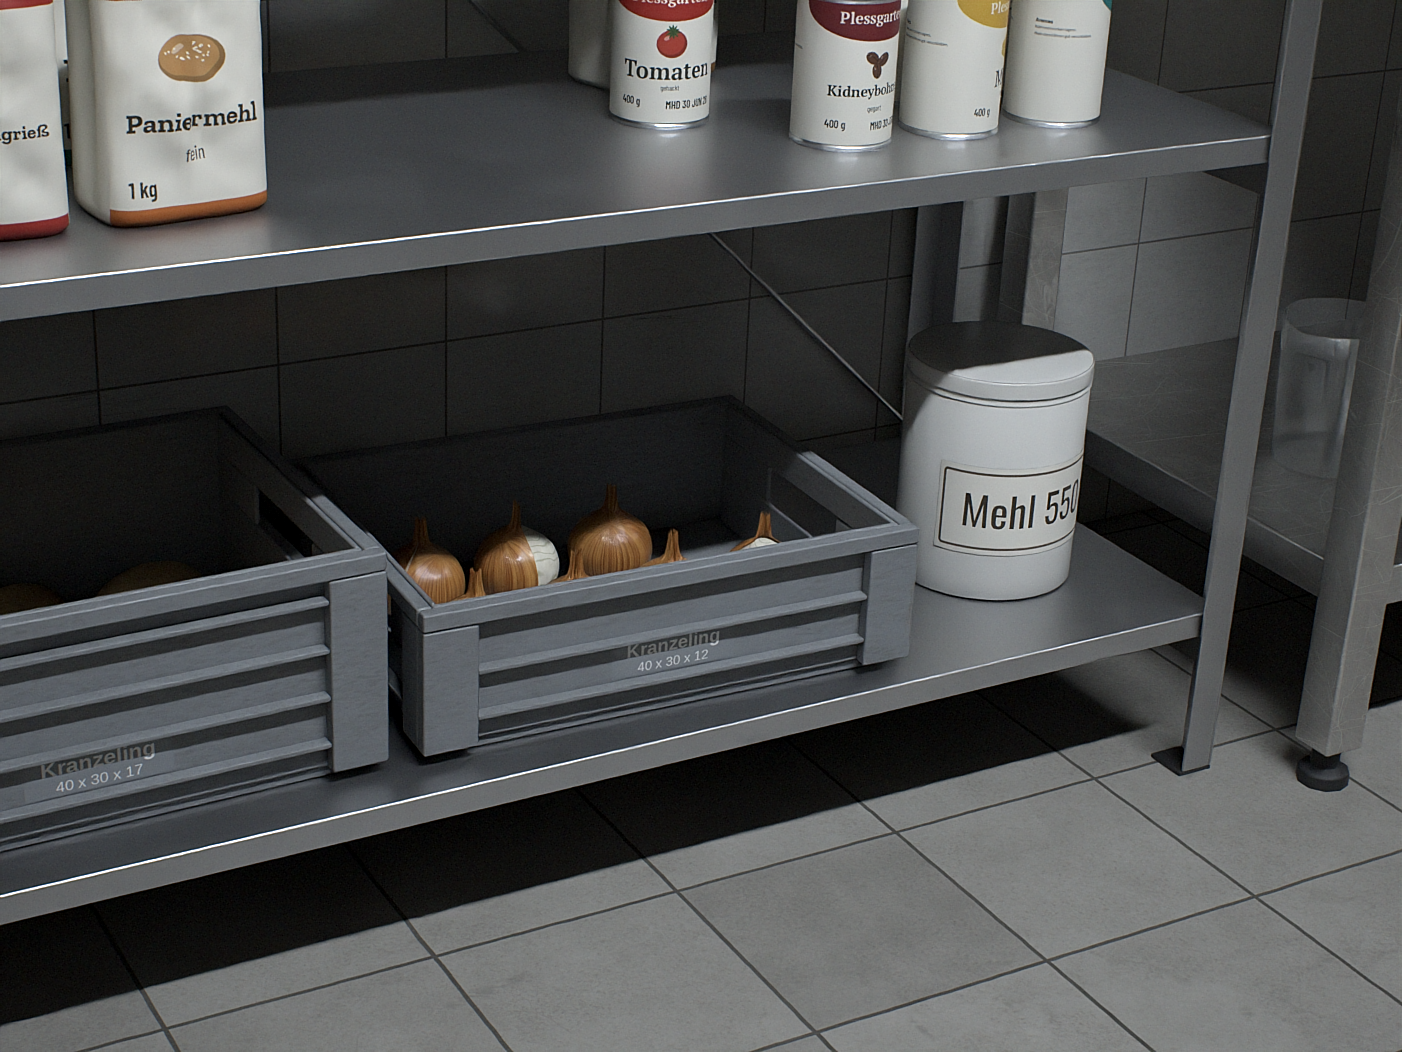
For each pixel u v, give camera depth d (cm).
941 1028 169.1
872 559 180.7
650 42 172.7
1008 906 183.8
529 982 172.0
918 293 227.3
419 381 205.7
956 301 225.8
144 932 175.6
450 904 180.7
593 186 161.0
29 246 144.1
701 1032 167.4
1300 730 202.2
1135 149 176.0
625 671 175.3
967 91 174.8
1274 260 185.9
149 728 158.5
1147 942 180.1
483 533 197.3
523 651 170.5
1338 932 182.5
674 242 213.2
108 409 192.6
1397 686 220.3
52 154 143.7
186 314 192.8
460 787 167.1
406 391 205.4
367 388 203.4
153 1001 168.0
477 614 166.0
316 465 187.8
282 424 200.8
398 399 205.3
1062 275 237.0
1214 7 233.8
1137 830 194.9
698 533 204.7
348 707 164.5
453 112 177.2
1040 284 226.1
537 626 170.2
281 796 164.9
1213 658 199.7
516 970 173.3
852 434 231.4
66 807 156.3
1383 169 253.6
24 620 149.9
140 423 180.5
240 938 175.4
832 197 163.8
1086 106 180.7
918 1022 169.6
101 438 178.6
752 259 218.0
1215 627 198.4
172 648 157.2
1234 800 200.0
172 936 175.3
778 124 178.1
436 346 205.2
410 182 160.0
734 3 207.1
